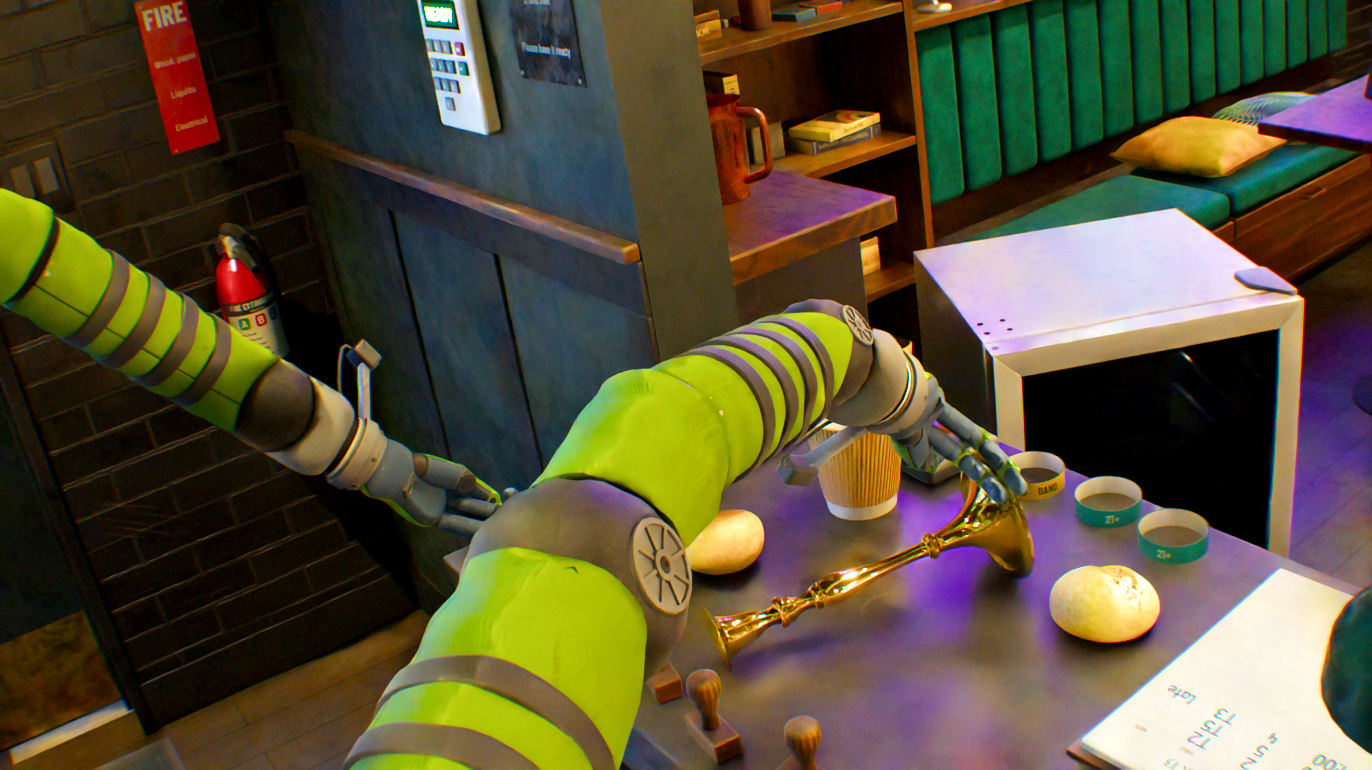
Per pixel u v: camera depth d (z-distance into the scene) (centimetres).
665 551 56.2
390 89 198.3
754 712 105.0
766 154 184.2
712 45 272.1
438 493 116.4
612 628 51.7
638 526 55.3
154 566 254.4
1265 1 417.8
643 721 105.8
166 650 260.1
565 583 51.8
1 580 249.4
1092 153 391.2
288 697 268.4
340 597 281.4
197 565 260.1
